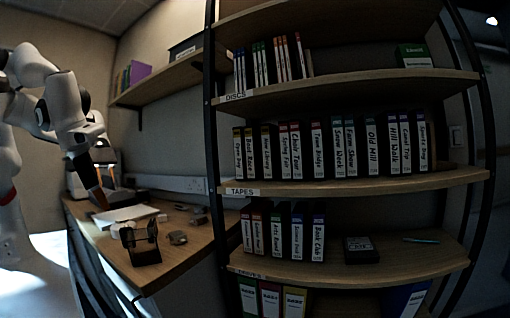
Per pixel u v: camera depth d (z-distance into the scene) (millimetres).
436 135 450
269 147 510
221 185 488
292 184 433
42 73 232
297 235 469
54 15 610
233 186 464
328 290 622
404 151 346
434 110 449
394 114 355
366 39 525
